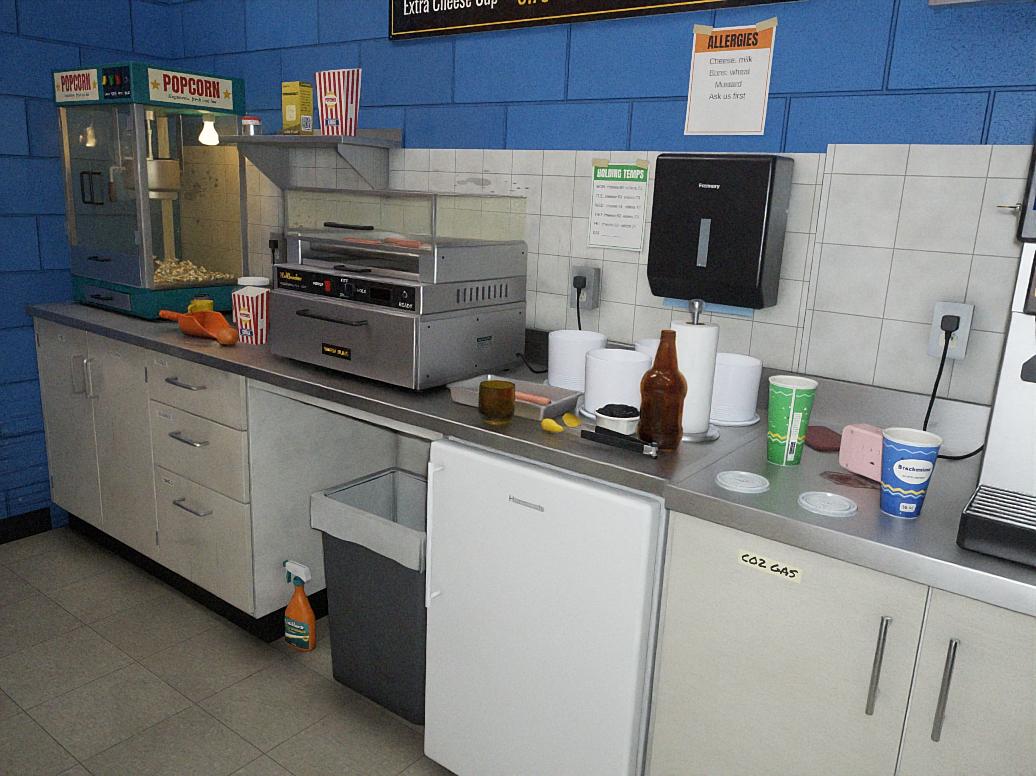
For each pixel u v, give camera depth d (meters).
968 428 1.694
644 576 1.497
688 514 1.405
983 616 1.184
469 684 1.825
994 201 1.611
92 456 2.878
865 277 1.781
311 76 2.760
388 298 1.942
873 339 1.792
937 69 1.639
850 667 1.318
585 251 2.204
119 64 2.549
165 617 2.604
